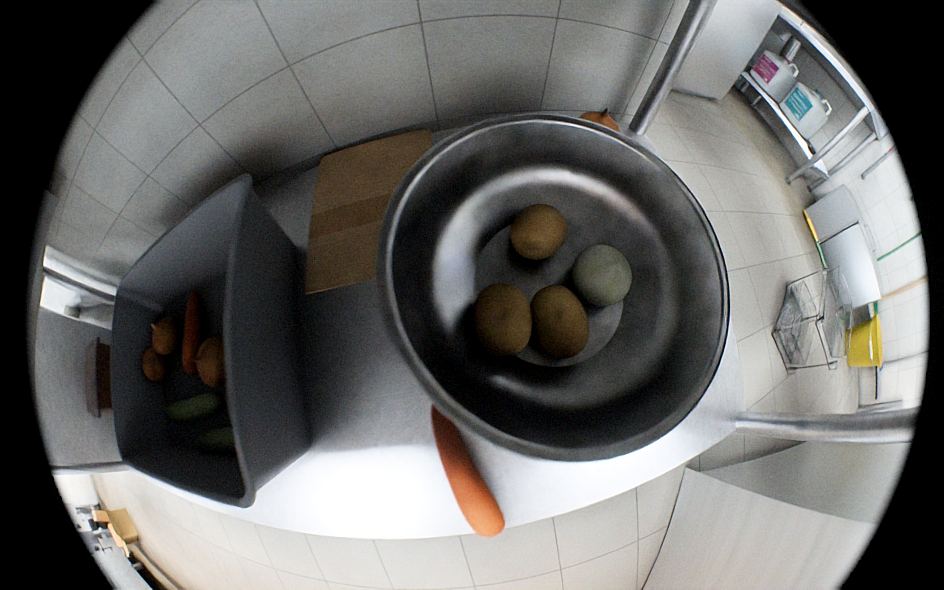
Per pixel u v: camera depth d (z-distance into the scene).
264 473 0.184
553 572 0.416
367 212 0.365
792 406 0.457
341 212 0.367
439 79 0.322
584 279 0.281
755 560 0.144
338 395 0.316
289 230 0.369
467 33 0.244
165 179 0.240
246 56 0.154
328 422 0.308
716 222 0.587
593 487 0.286
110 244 0.223
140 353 0.263
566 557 0.424
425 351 0.225
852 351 0.412
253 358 0.221
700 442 0.289
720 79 0.584
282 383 0.269
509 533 0.444
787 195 0.642
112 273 0.295
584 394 0.278
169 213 0.317
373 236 0.356
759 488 0.236
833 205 0.403
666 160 0.633
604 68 0.310
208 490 0.149
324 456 0.298
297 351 0.328
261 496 0.280
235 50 0.133
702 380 0.189
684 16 0.136
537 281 0.330
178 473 0.167
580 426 0.230
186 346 0.284
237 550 0.398
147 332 0.291
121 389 0.191
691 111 0.714
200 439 0.262
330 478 0.292
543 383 0.291
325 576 0.406
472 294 0.325
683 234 0.254
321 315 0.338
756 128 0.752
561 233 0.292
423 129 0.400
